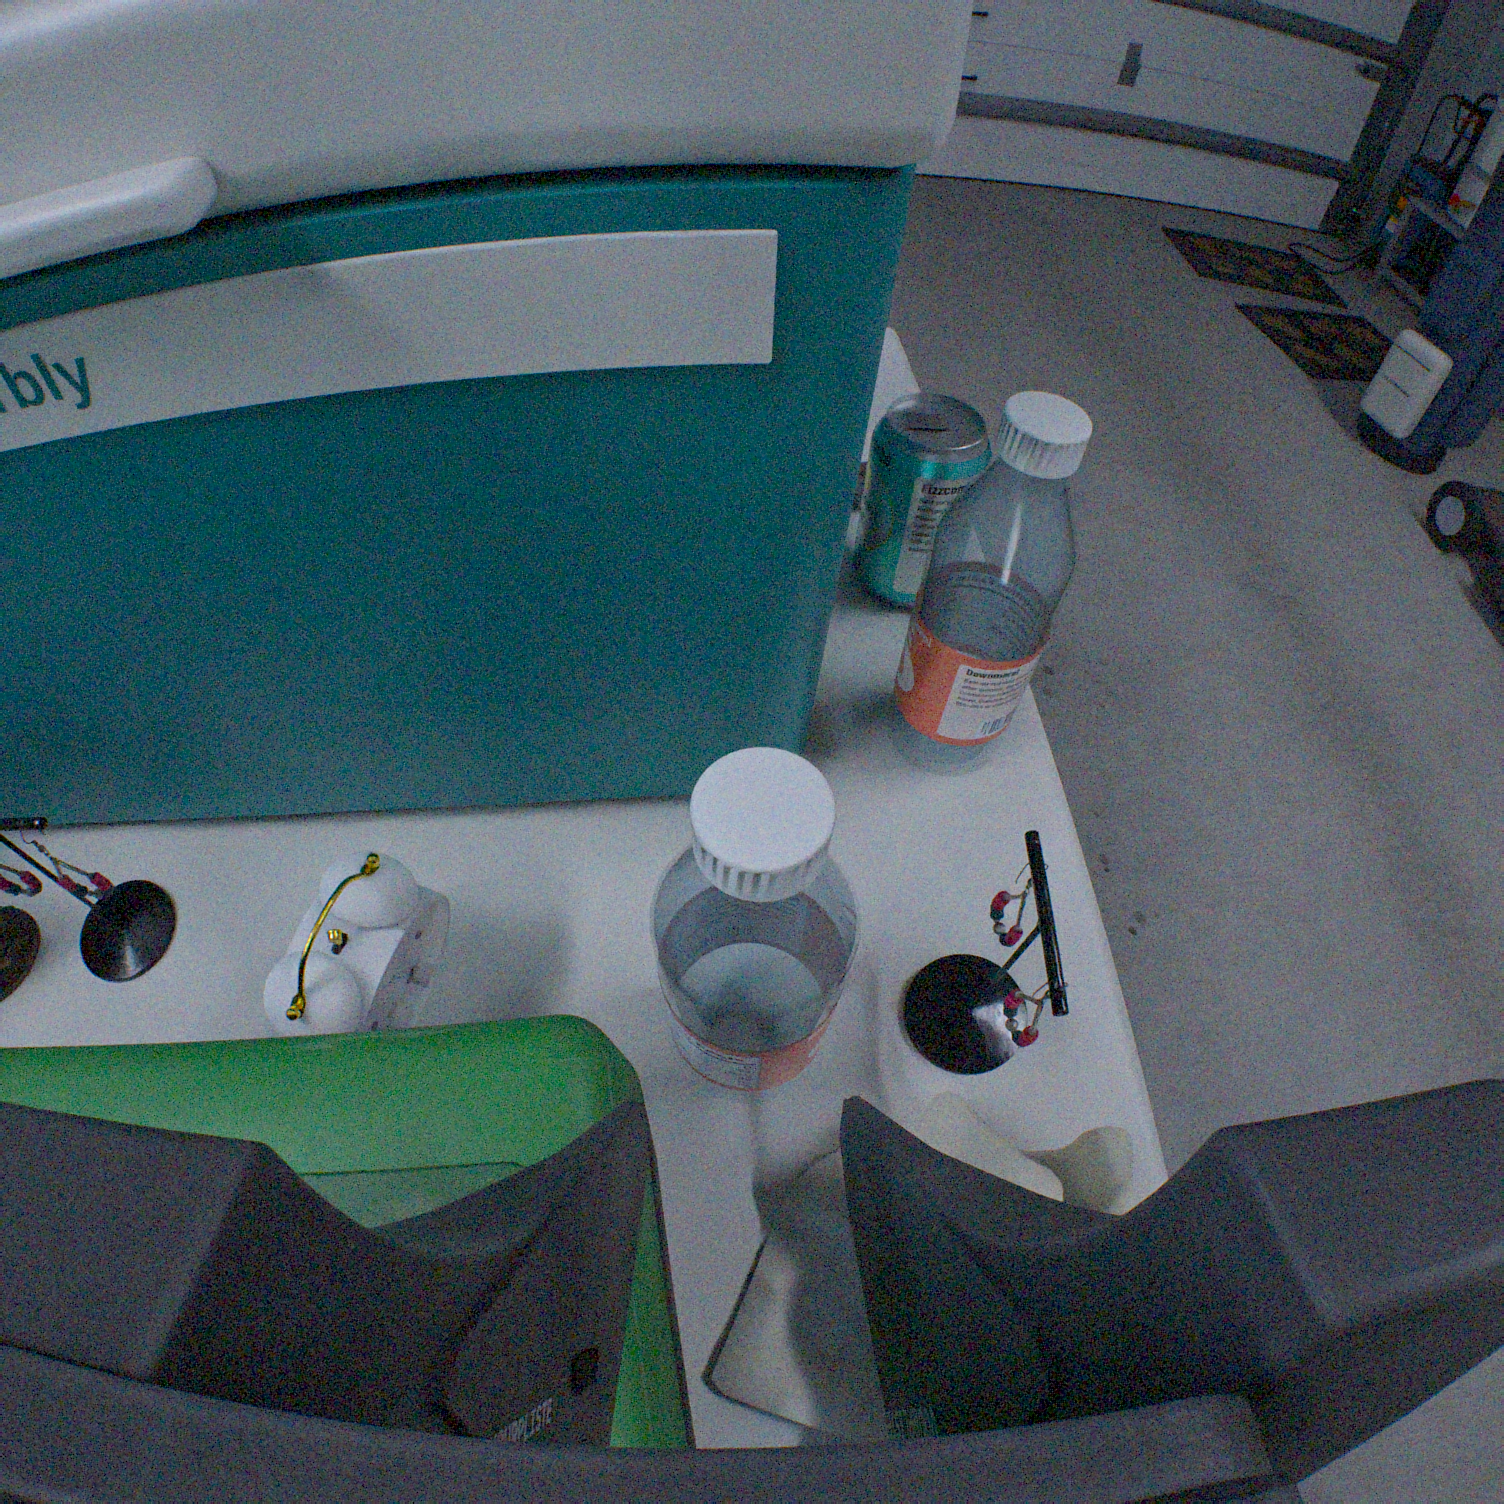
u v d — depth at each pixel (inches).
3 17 4.35
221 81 5.19
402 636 11.68
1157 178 113.05
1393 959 45.91
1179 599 62.53
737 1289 12.08
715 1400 11.09
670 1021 11.83
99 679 11.56
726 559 11.07
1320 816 51.73
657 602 11.66
